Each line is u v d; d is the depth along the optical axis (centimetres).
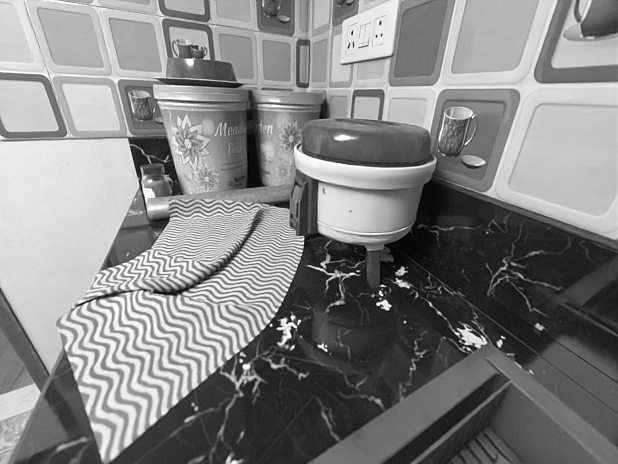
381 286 43.8
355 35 66.2
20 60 63.3
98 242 86.1
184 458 22.2
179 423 24.6
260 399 26.8
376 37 59.7
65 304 88.2
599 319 30.7
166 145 83.2
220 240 54.8
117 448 22.6
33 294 82.8
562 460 25.5
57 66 66.5
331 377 29.2
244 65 86.7
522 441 28.8
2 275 77.3
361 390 28.0
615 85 28.0
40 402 25.7
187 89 59.5
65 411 25.1
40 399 25.9
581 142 31.1
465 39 41.9
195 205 63.3
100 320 34.4
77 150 74.9
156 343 32.0
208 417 25.1
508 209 38.2
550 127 33.6
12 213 73.3
